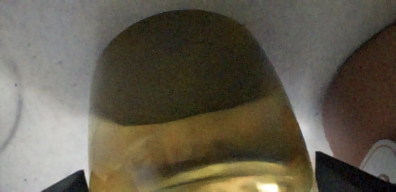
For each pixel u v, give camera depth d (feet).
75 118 0.775
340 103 0.766
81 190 0.588
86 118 0.778
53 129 0.782
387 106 0.674
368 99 0.708
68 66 0.713
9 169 0.824
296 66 0.773
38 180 0.849
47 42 0.683
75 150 0.817
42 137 0.790
